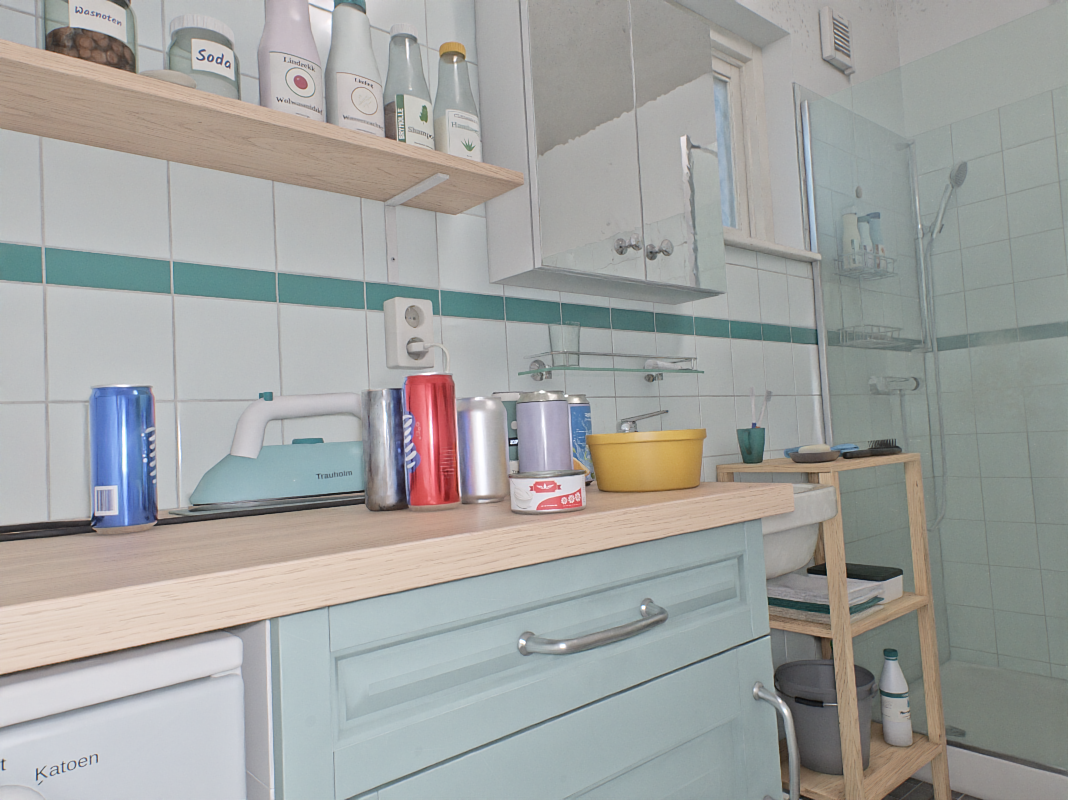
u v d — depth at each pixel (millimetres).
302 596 488
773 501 859
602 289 1545
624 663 730
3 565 547
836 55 2379
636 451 866
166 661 468
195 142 1001
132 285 1021
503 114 1385
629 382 1669
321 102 1090
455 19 1425
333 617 538
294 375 1160
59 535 745
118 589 420
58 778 426
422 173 1158
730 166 2283
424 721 580
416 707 584
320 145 1031
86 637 408
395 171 1143
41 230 959
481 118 1437
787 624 1702
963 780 1935
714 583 836
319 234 1206
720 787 813
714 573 844
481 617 624
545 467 901
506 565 599
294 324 1167
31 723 426
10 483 916
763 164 2299
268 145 1023
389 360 1259
